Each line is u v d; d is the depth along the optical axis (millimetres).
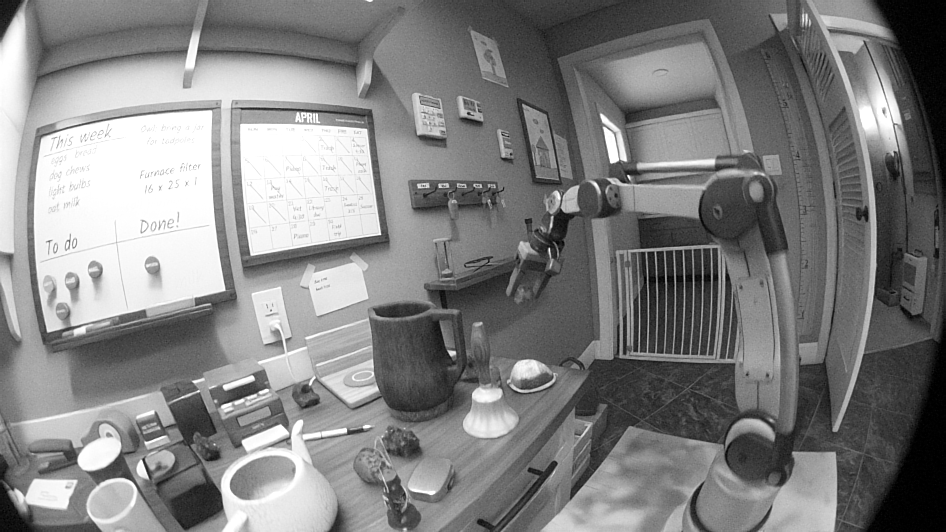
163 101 407
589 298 1961
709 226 176
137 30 296
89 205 298
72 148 246
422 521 242
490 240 1174
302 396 515
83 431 220
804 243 913
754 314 157
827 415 488
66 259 256
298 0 488
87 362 278
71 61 175
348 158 747
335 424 448
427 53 978
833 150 609
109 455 158
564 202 432
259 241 584
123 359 347
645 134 3455
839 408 395
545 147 1564
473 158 1127
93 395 273
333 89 721
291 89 635
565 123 1864
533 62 1618
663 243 3363
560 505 509
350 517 247
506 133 1267
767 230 117
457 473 315
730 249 177
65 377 224
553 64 1837
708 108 2923
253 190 573
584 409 1188
